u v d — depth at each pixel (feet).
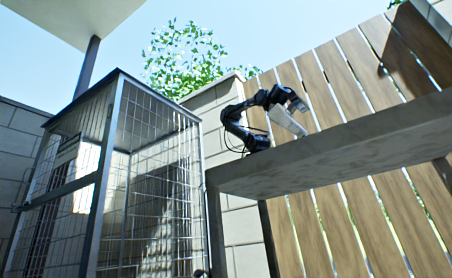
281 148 2.192
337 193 3.673
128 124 5.473
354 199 3.509
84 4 6.698
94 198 2.906
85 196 6.545
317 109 4.399
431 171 3.115
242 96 5.682
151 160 6.446
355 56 4.354
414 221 3.026
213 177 2.521
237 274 3.930
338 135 1.937
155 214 5.577
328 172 2.541
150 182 6.122
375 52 4.174
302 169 2.310
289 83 4.984
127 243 5.757
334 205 3.634
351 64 4.341
